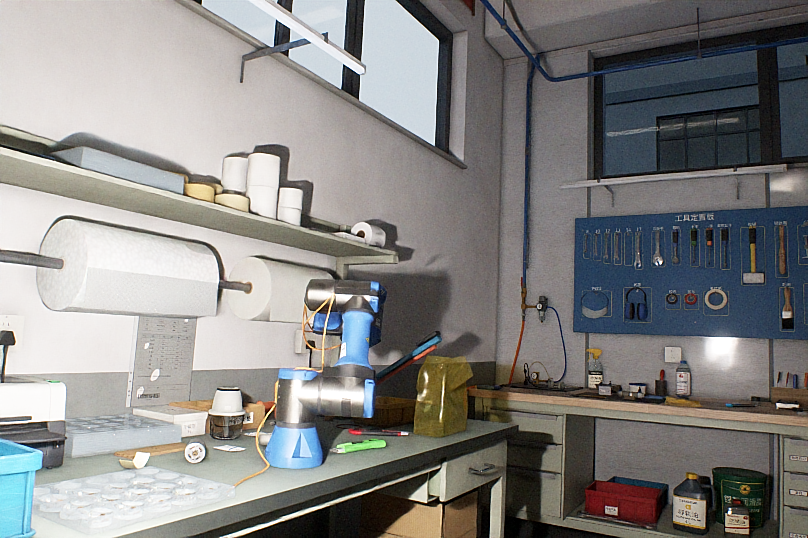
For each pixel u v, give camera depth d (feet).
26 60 4.962
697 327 11.333
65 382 5.211
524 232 13.241
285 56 7.578
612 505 10.186
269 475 4.030
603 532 9.860
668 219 11.829
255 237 7.000
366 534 6.541
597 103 13.274
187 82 6.398
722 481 9.912
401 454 4.976
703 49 12.308
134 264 4.902
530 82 13.677
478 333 12.655
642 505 9.960
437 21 12.085
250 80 7.192
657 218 11.938
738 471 10.156
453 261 11.719
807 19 11.245
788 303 10.502
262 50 6.916
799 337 10.459
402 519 6.341
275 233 6.639
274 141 7.530
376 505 6.520
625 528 9.695
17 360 4.869
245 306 6.461
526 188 13.340
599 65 13.348
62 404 3.921
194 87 6.477
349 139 8.885
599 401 9.841
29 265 4.521
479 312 12.717
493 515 6.864
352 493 4.421
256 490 3.635
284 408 4.387
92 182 4.573
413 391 10.327
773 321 10.697
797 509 8.315
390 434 5.864
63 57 5.238
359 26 9.739
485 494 10.785
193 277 5.408
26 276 4.947
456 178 11.903
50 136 5.136
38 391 3.808
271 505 3.553
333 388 4.388
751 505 9.655
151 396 5.950
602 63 13.318
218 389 5.275
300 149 7.949
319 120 8.297
